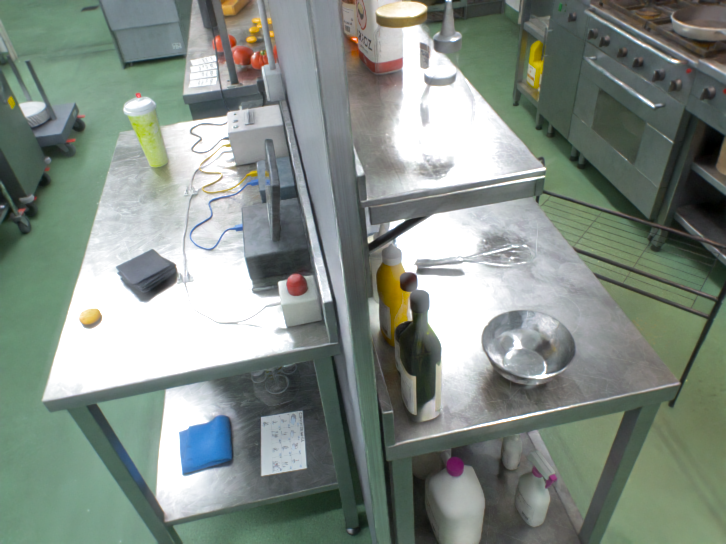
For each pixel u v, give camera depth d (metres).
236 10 2.989
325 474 1.615
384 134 0.807
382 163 0.746
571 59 3.009
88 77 4.986
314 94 0.670
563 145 3.482
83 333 1.265
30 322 2.641
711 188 2.548
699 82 2.150
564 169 3.276
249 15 2.975
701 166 2.346
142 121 1.703
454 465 1.430
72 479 2.005
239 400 1.835
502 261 1.370
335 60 0.560
